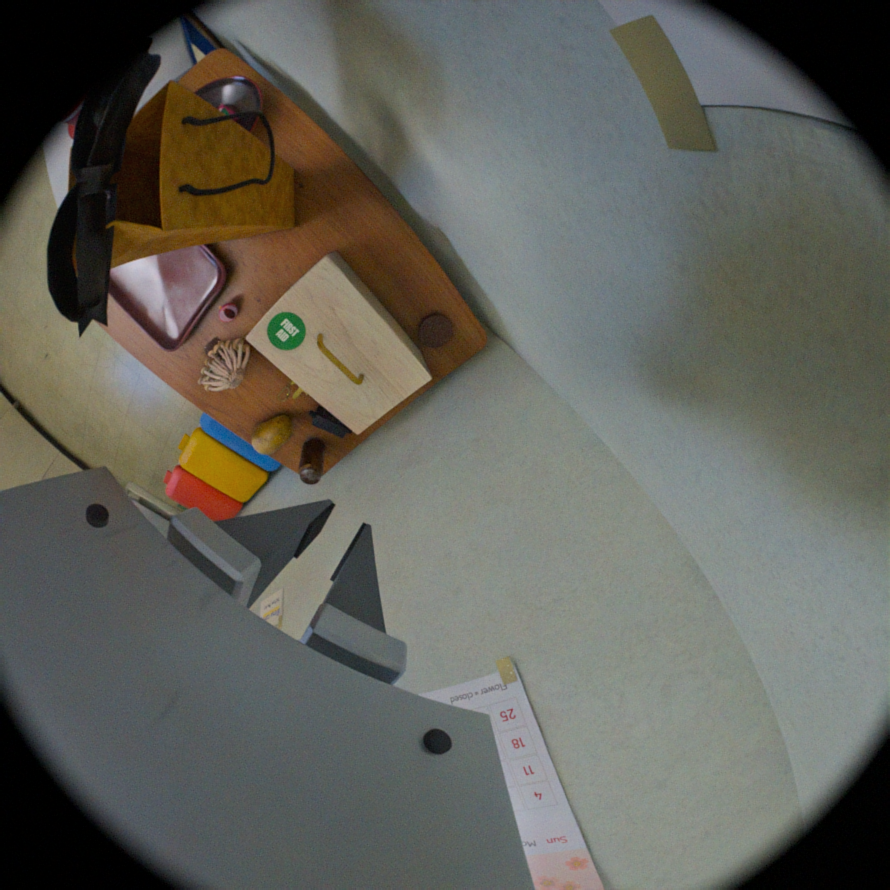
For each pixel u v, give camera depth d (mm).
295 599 551
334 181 292
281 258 350
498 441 468
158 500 1265
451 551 408
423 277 447
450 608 359
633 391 187
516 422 467
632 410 209
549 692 236
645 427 203
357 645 57
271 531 80
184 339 348
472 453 486
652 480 253
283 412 539
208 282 318
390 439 647
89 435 801
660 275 86
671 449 176
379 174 338
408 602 399
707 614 189
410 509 498
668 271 80
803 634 60
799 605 66
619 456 326
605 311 151
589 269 133
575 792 145
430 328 504
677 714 150
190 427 1102
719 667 152
